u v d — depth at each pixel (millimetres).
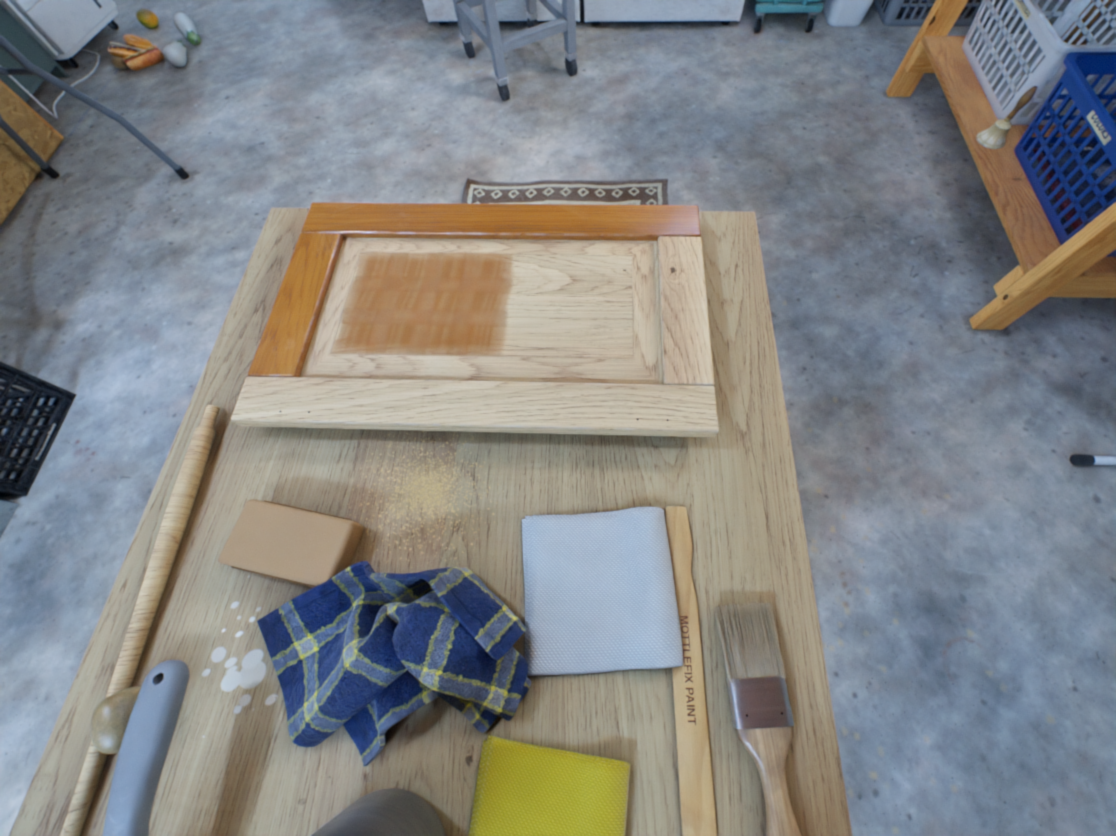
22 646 1109
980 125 1473
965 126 1472
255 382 524
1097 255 1125
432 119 1868
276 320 558
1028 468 1238
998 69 1579
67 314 1508
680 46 2036
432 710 424
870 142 1763
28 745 1028
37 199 1726
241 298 620
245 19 2190
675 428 491
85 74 2038
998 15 1464
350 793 400
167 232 1646
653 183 1683
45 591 1159
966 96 1531
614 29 2098
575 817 385
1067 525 1176
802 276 1512
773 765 390
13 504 1239
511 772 399
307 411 508
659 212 617
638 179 1707
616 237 607
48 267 1591
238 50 2089
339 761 410
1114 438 1267
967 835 934
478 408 505
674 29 2089
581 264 585
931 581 1128
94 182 1758
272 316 561
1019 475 1230
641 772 402
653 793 396
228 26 2169
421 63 2023
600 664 432
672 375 517
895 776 975
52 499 1256
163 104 1942
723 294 607
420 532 490
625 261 586
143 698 365
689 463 515
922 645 1073
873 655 1067
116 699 395
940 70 1590
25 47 1879
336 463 523
